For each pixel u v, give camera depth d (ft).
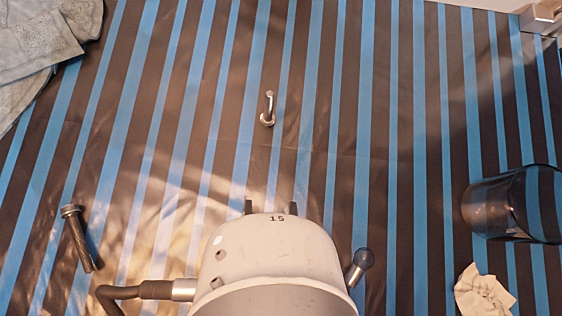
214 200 1.144
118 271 1.057
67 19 1.194
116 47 1.259
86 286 1.037
